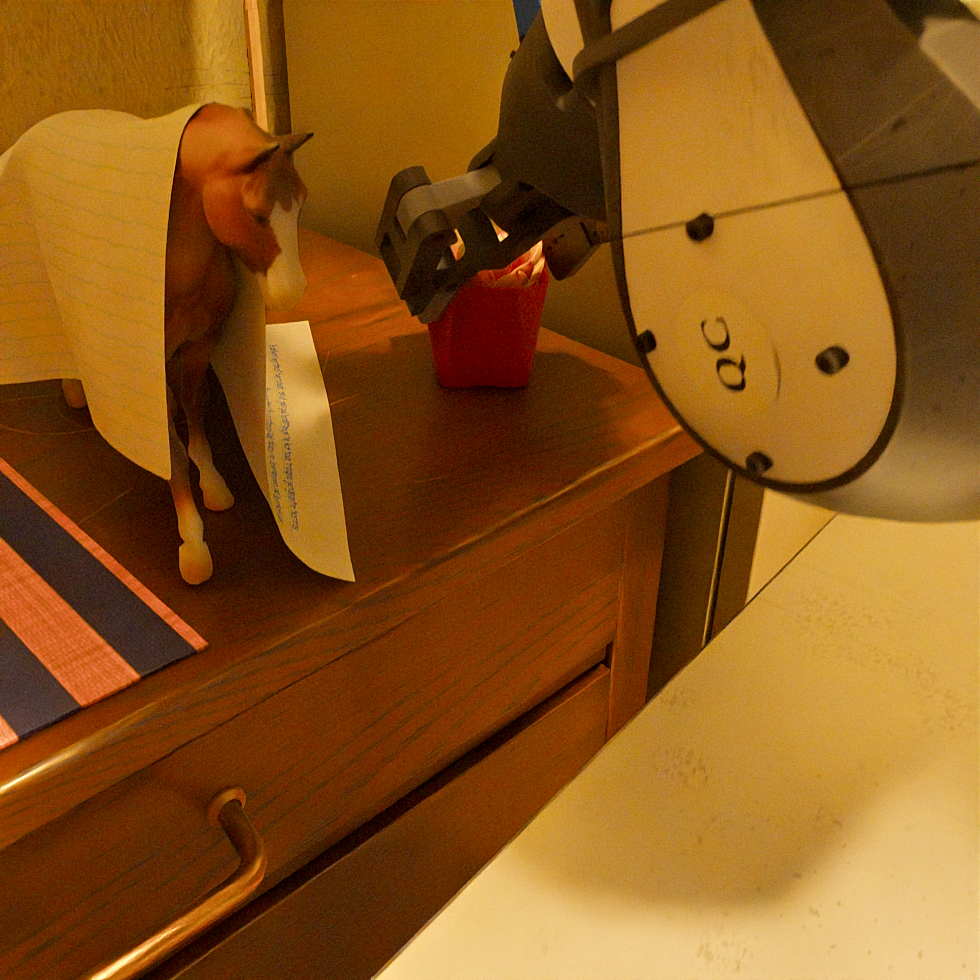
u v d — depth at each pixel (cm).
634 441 47.9
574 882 24.7
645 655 59.0
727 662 30.9
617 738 28.4
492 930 23.6
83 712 33.7
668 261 20.2
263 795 41.4
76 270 36.8
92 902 37.4
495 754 51.9
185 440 47.1
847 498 20.3
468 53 57.6
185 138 32.2
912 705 29.6
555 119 35.0
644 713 29.1
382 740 45.3
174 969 42.1
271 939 45.2
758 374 19.4
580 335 59.2
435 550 41.0
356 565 40.1
